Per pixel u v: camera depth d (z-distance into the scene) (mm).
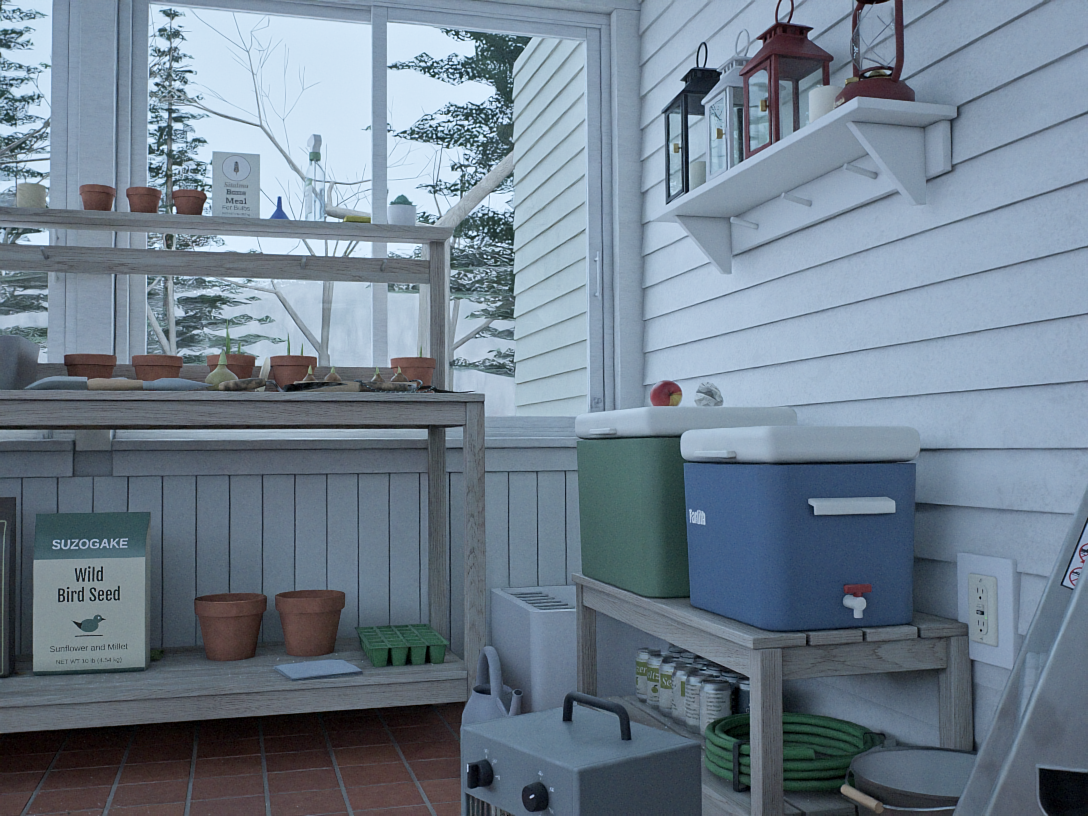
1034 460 1728
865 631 1808
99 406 2395
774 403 2550
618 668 2764
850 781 1868
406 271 3102
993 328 1818
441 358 3115
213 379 2633
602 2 3382
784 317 2503
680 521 2213
